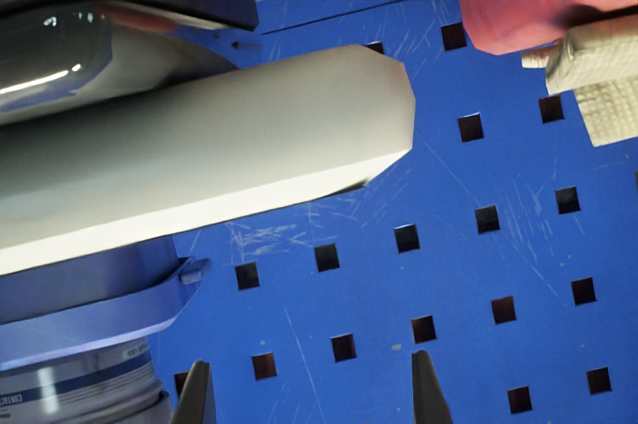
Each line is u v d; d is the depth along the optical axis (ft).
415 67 2.246
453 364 2.263
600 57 1.046
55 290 1.651
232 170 1.048
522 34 1.291
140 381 1.799
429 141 2.250
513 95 2.240
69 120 1.060
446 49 2.393
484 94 2.242
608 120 1.278
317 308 2.270
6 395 1.733
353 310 2.268
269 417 2.282
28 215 1.038
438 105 2.246
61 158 1.040
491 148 2.245
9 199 1.034
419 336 2.416
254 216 2.269
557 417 2.259
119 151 1.041
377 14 2.245
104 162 1.039
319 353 2.273
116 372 1.767
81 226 1.045
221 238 2.273
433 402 0.807
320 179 1.066
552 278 2.249
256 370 2.432
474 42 1.512
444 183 2.251
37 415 1.728
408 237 2.407
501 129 2.243
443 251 2.256
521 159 2.244
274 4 2.253
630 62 1.073
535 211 2.246
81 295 1.650
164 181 1.044
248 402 2.283
